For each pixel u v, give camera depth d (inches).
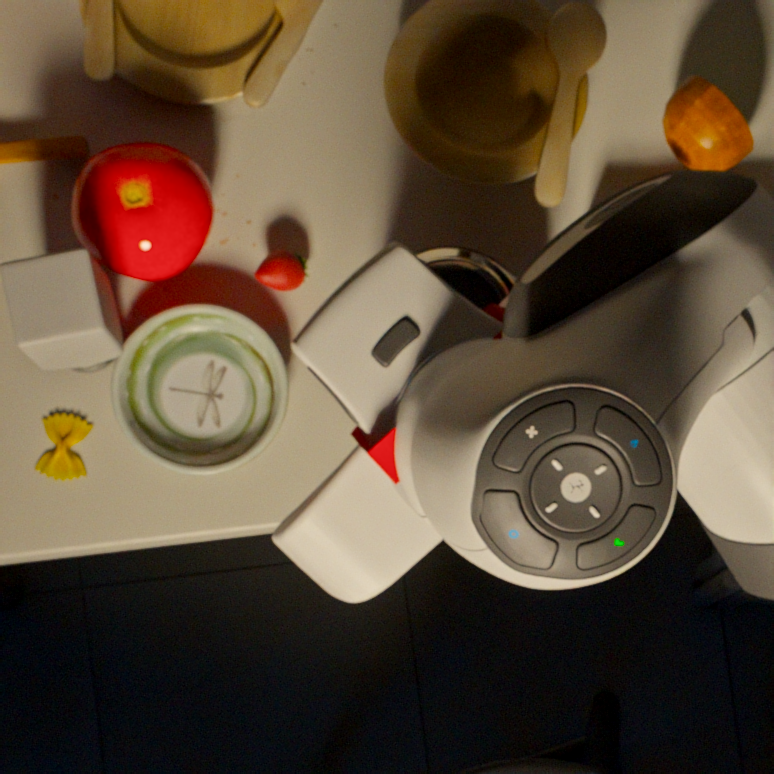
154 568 68.04
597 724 62.94
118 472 39.44
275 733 68.04
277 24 40.03
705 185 25.81
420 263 28.84
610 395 23.95
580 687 69.33
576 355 24.44
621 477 24.38
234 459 38.84
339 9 40.67
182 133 40.11
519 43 40.26
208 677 67.94
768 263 25.66
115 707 67.52
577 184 40.93
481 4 39.80
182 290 39.86
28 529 39.16
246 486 39.69
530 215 40.77
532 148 39.64
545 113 40.03
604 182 41.00
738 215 25.53
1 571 64.22
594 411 23.90
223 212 40.08
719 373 25.21
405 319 28.73
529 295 25.86
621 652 69.58
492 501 24.14
